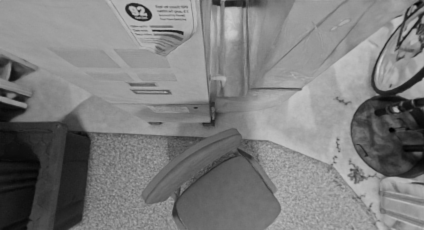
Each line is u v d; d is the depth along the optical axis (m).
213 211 1.007
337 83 1.641
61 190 1.213
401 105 1.458
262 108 1.321
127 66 0.558
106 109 1.584
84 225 1.425
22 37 0.430
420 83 1.646
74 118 1.569
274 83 0.868
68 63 0.544
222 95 1.069
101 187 1.474
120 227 1.424
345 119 1.585
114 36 0.418
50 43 0.449
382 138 1.657
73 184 1.323
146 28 0.389
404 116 1.693
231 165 1.050
